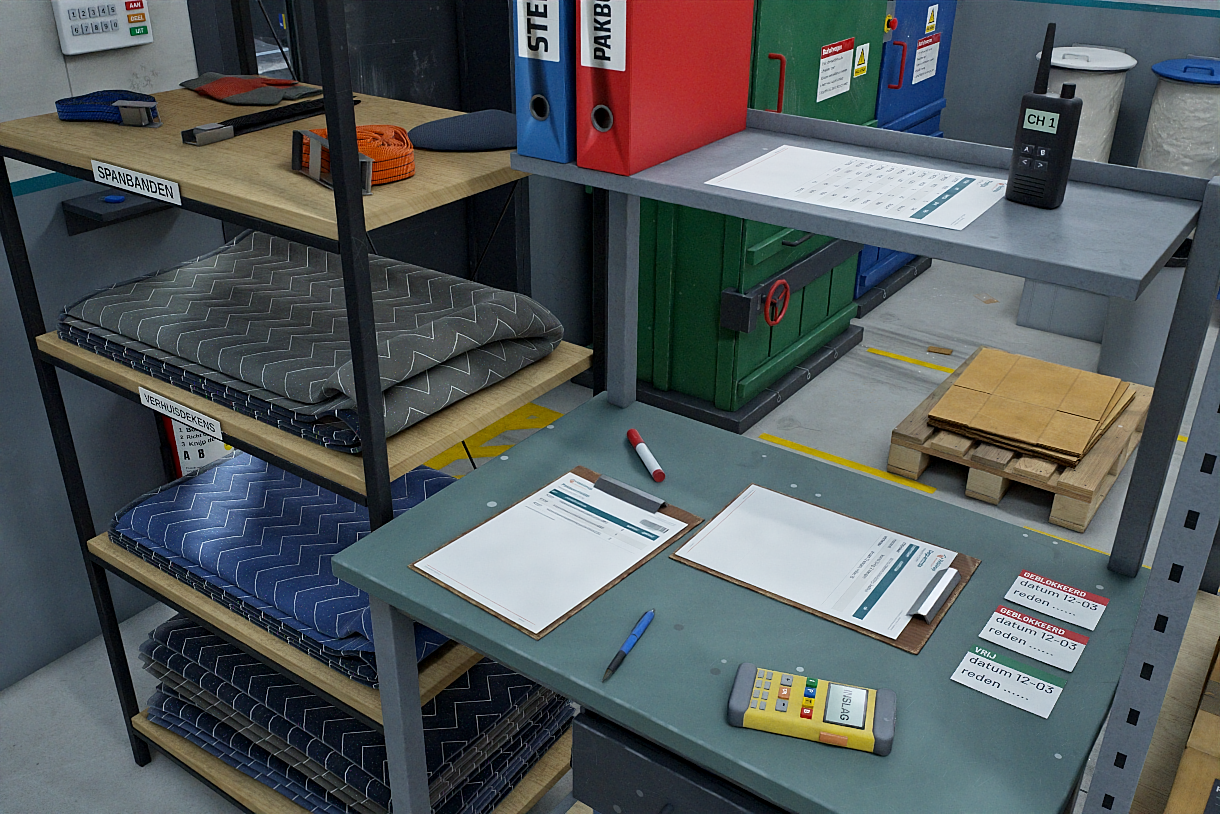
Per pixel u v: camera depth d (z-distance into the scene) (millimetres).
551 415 3818
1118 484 3438
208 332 1768
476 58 3485
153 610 2854
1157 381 1290
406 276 1948
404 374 1576
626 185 1305
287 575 1903
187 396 1717
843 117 3768
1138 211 1189
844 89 3707
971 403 3496
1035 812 1063
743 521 1501
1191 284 1230
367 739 1962
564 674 1234
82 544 2119
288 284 1965
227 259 2074
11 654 2581
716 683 1221
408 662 1511
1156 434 1314
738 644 1279
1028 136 1178
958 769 1111
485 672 2125
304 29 3009
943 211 1183
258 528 2033
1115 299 3963
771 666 1246
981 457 3295
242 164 1556
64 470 2041
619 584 1380
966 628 1308
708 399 3788
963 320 4585
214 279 1984
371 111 1852
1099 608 1341
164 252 2617
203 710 2205
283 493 2142
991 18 5171
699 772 1242
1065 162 1171
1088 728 1163
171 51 2490
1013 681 1224
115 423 2636
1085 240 1103
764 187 1258
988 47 5226
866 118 3929
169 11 2460
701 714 1178
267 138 1686
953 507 1542
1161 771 1110
